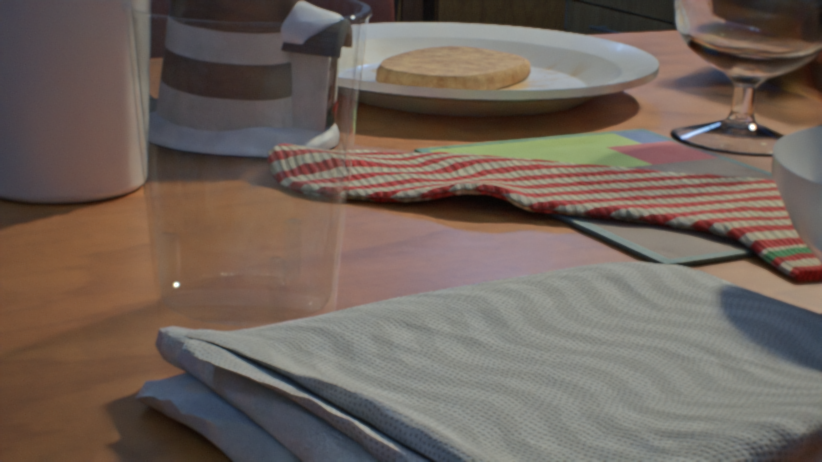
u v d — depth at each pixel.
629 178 0.696
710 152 0.772
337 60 0.761
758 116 0.876
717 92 0.942
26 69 0.625
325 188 0.669
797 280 0.581
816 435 0.365
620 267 0.517
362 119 0.831
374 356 0.429
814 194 0.483
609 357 0.435
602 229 0.630
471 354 0.433
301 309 0.530
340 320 0.457
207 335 0.432
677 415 0.386
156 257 0.581
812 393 0.397
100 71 0.634
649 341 0.448
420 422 0.363
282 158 0.696
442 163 0.711
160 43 1.258
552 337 0.449
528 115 0.856
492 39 1.002
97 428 0.428
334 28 0.737
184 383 0.441
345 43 0.762
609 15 4.203
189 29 0.729
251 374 0.396
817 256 0.509
